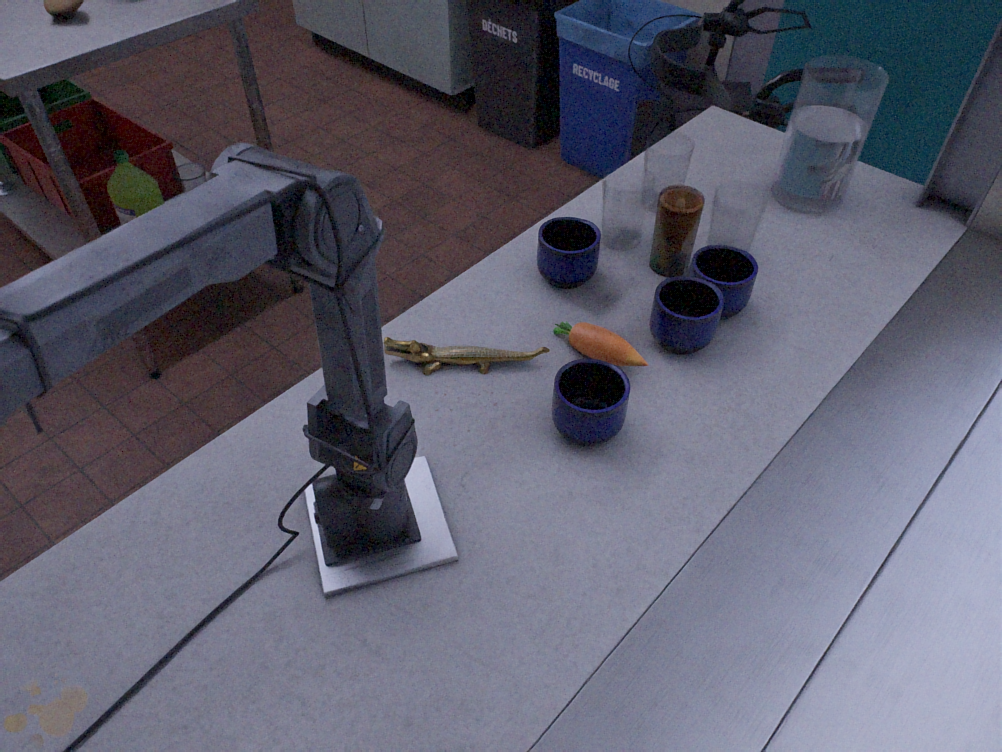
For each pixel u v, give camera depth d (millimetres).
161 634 756
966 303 1101
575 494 873
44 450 2075
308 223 483
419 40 3157
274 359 2314
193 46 3716
